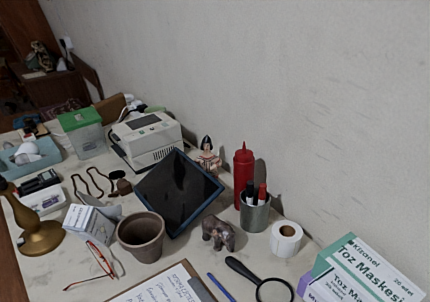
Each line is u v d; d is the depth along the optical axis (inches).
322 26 17.67
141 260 26.17
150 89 44.72
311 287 23.26
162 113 36.66
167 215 29.67
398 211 20.44
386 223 21.87
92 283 25.56
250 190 27.23
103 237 27.18
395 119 17.16
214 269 27.04
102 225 26.68
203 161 33.61
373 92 17.37
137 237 27.30
